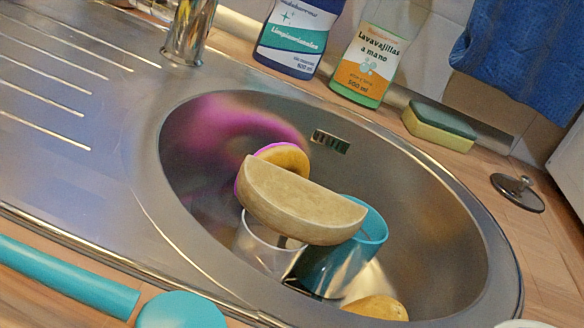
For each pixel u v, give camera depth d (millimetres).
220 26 703
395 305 342
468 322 331
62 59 427
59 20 500
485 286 383
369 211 534
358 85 639
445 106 720
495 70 617
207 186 585
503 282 396
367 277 575
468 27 590
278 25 612
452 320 326
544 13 565
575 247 531
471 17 583
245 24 705
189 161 536
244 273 287
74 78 407
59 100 369
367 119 610
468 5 650
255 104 553
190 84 489
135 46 519
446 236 513
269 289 284
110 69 448
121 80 438
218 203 583
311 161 619
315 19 606
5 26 440
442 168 566
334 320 283
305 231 414
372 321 295
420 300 519
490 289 379
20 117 329
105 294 206
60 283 203
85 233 265
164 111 419
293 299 284
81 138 339
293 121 588
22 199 266
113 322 227
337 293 512
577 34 589
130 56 491
